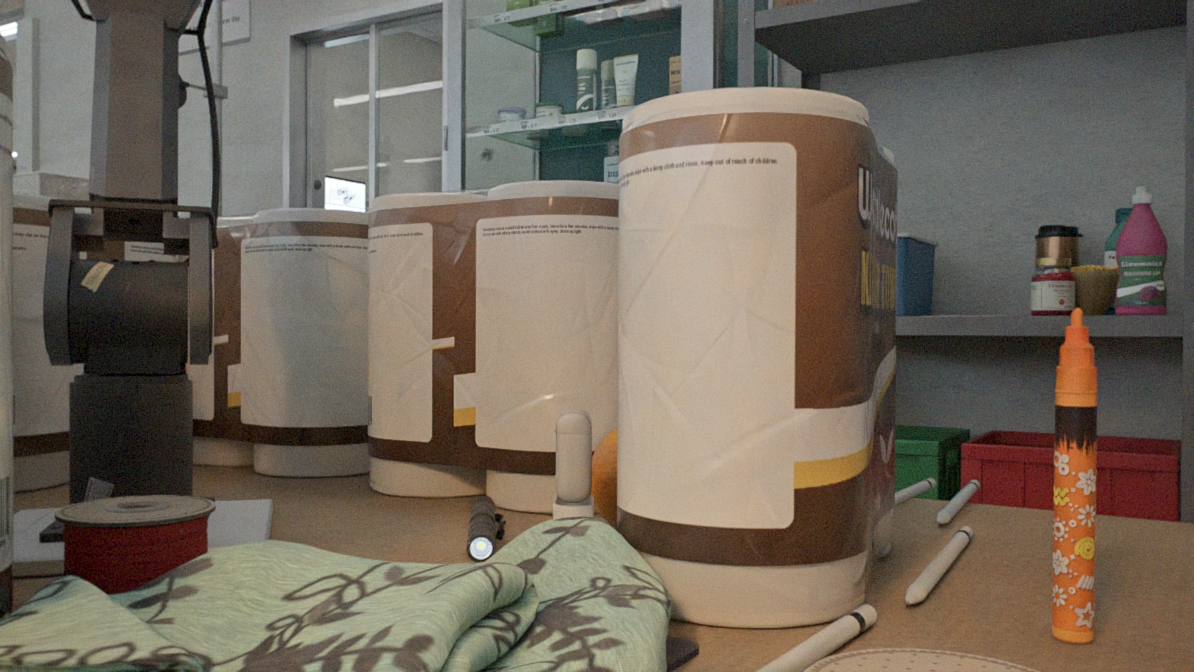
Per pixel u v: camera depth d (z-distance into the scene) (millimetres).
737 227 405
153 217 590
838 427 415
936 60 2150
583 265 659
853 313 421
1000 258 2085
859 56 2131
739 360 405
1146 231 1692
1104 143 1983
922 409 2170
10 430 337
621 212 451
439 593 314
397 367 725
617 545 420
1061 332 1663
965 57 2119
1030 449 1734
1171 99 1922
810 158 407
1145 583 489
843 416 417
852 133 419
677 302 415
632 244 437
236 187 3331
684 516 414
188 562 406
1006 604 450
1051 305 1755
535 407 662
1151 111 1940
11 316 338
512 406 670
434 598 310
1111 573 510
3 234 328
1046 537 599
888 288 522
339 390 824
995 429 2093
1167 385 1929
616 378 671
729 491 406
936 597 461
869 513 444
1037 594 468
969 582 490
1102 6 1798
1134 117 1955
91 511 421
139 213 584
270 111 3242
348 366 828
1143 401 1950
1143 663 370
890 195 525
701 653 379
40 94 3930
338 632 314
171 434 554
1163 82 1929
